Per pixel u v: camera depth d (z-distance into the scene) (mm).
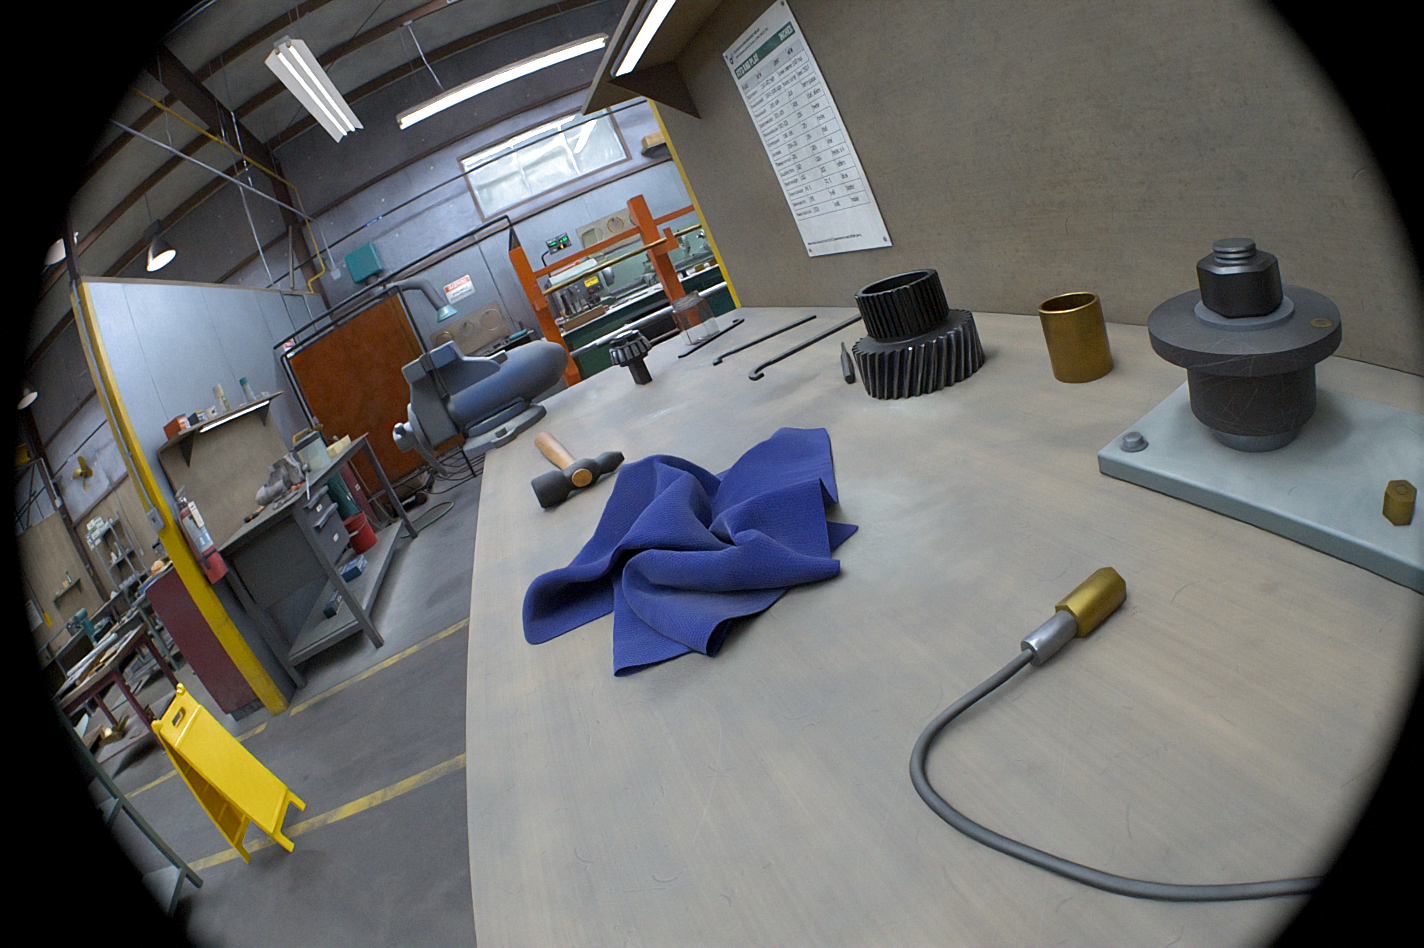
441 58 6560
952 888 188
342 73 5518
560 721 375
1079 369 504
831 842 231
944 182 739
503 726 389
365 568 3730
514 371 1301
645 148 7587
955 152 688
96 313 1910
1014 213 658
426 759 1924
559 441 1076
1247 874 125
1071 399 491
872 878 207
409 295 7310
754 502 446
